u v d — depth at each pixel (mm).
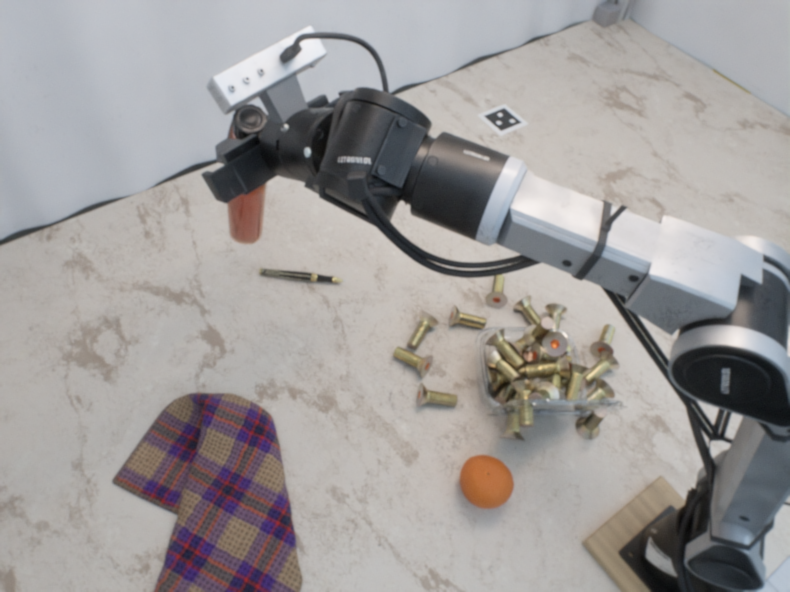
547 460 722
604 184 1020
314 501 678
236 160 479
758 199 1019
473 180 359
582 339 829
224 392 751
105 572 623
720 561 512
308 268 876
